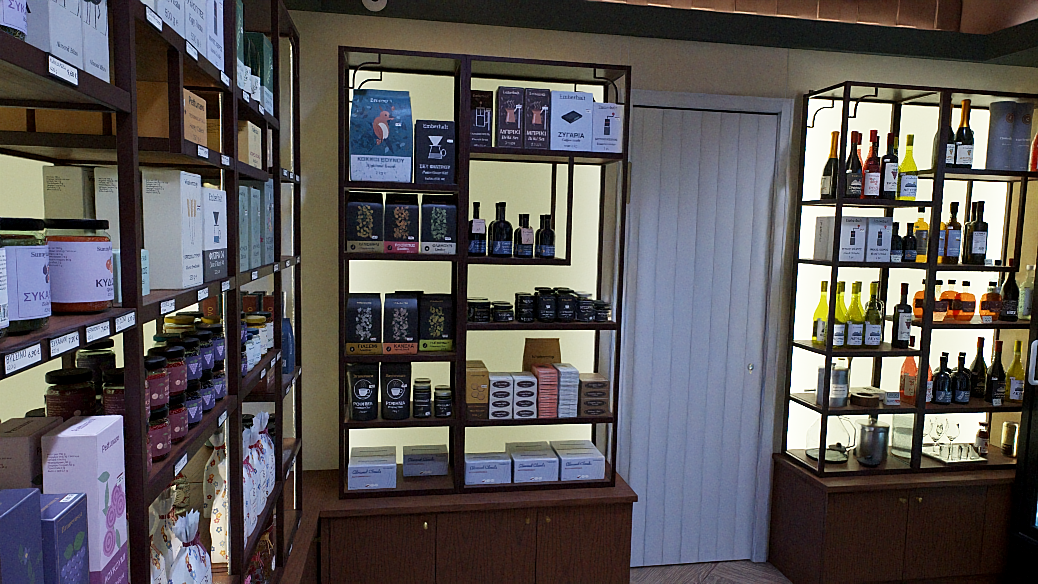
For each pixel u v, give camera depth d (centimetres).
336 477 294.2
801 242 330.1
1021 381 327.4
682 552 339.6
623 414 327.0
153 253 114.4
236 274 147.4
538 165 303.8
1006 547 319.4
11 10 64.8
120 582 89.8
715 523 341.3
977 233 321.0
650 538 335.8
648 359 326.3
